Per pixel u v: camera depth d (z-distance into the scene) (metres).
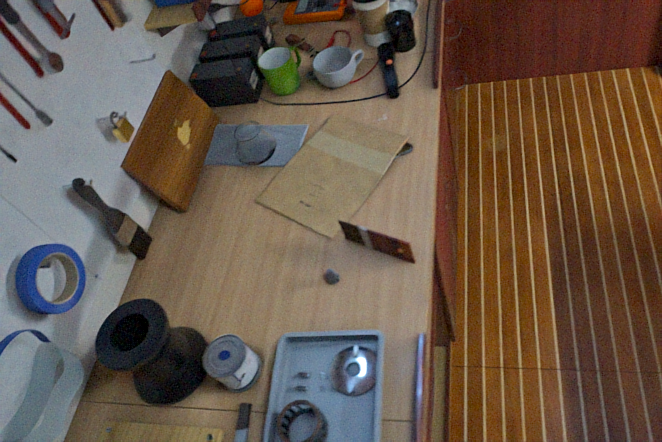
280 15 1.594
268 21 1.572
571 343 1.720
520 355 1.736
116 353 0.863
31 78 0.906
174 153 1.219
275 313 1.008
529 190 2.092
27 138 0.894
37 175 0.910
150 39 1.248
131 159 1.117
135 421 0.948
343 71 1.285
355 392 0.874
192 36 1.423
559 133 2.218
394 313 0.950
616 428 1.552
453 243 1.756
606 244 1.887
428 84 1.270
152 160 1.162
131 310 0.906
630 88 2.267
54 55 0.896
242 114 1.369
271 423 0.862
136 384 0.967
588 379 1.646
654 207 1.925
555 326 1.763
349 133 1.231
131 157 1.118
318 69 1.348
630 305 1.745
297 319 0.989
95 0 1.059
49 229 0.930
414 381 0.872
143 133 1.158
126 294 1.119
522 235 1.986
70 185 0.956
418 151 1.156
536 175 2.125
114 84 1.103
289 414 0.885
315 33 1.499
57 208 0.948
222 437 0.891
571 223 1.966
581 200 2.012
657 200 1.938
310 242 1.084
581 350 1.700
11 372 0.848
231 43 1.397
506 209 2.067
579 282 1.830
